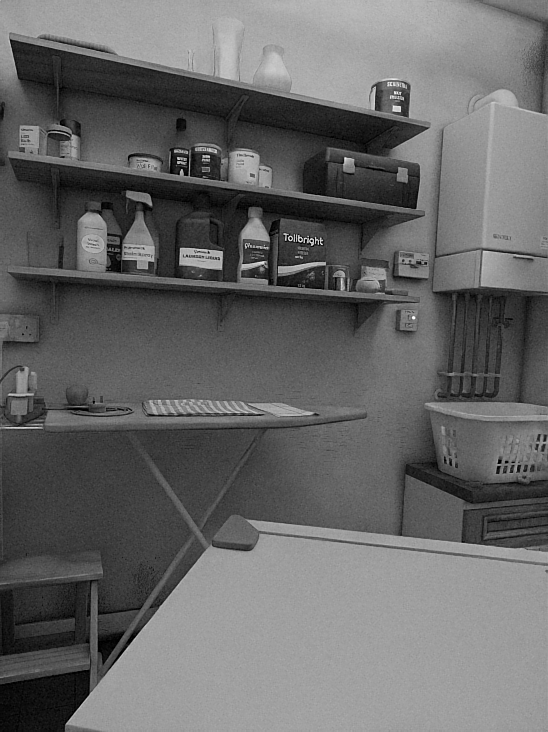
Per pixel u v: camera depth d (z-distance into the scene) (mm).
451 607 576
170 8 1881
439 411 2160
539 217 2146
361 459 2291
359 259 2214
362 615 551
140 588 2001
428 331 2360
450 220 2240
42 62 1618
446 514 2086
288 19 2032
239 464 1839
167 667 453
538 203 2139
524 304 2536
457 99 2320
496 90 2248
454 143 2225
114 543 1955
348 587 612
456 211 2206
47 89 1767
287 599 578
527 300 2536
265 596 582
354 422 2265
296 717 400
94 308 1869
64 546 1895
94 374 1886
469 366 2452
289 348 2136
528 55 2434
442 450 2203
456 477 2145
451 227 2233
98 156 1836
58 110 1779
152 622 521
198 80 1690
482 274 2070
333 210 1982
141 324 1929
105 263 1675
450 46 2288
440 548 739
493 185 2056
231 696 420
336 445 2243
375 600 584
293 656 476
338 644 497
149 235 1720
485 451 2033
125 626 1979
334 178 1889
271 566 658
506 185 2077
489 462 2044
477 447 2037
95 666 1492
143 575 2001
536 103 2470
